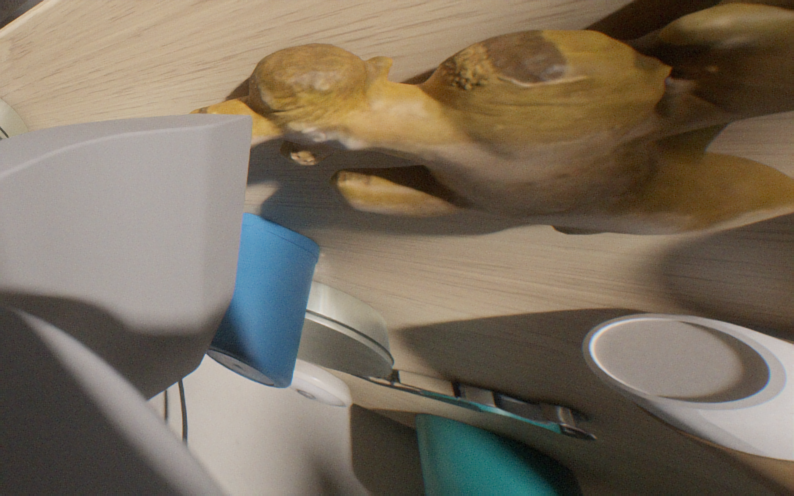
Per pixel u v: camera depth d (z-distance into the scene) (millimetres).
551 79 74
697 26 62
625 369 117
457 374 212
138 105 187
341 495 317
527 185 87
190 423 423
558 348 156
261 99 117
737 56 62
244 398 411
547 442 214
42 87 225
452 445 249
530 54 76
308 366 325
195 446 403
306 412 371
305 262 185
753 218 76
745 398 95
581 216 87
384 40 105
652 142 80
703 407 100
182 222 53
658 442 165
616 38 80
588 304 132
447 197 107
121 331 58
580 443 197
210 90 154
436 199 109
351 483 318
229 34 130
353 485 317
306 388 325
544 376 173
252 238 194
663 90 69
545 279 134
